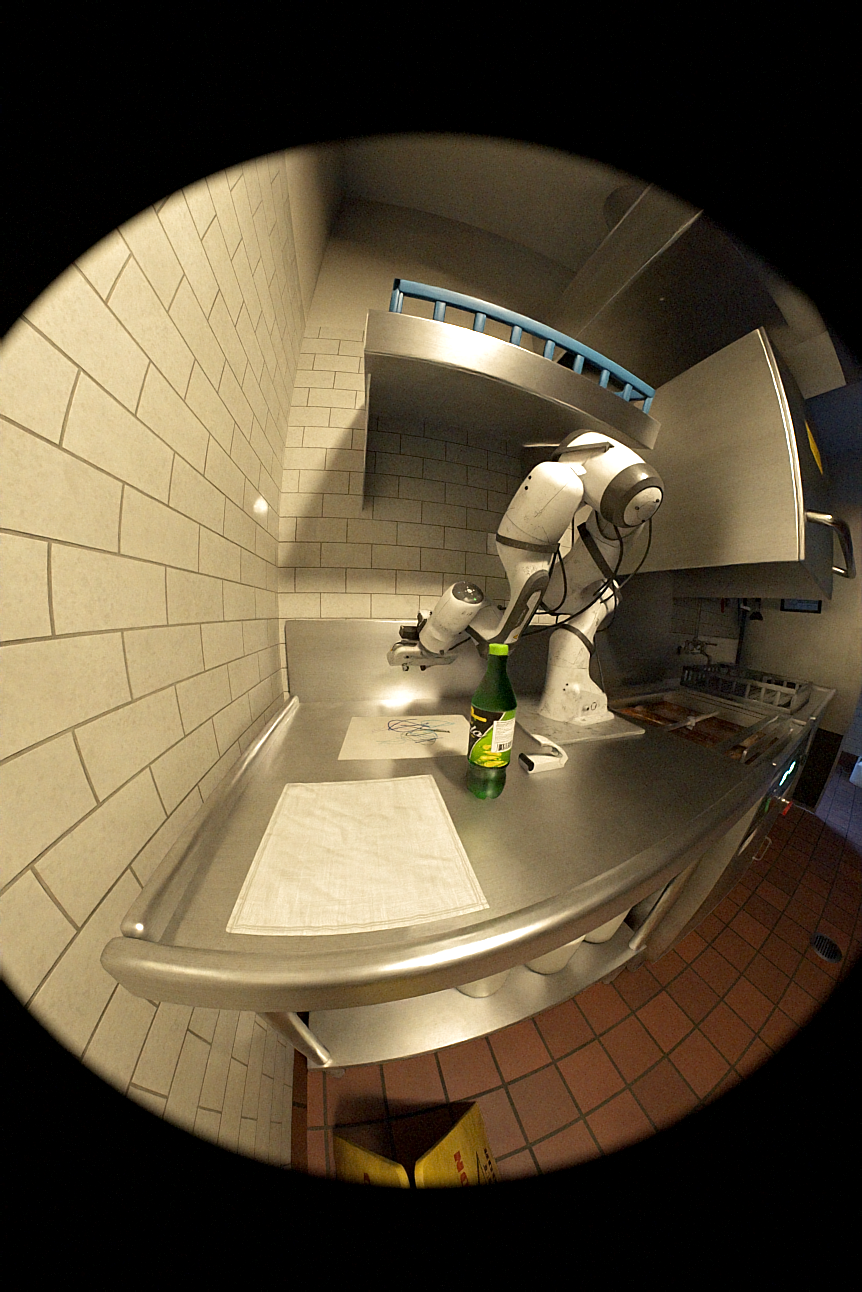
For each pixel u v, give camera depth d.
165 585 0.248
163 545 0.236
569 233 0.462
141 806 0.189
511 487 0.803
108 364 0.096
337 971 0.122
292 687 0.735
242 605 0.473
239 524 0.429
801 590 0.488
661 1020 0.326
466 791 0.380
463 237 0.524
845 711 0.721
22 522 0.078
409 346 0.244
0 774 0.065
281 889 0.200
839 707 0.758
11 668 0.081
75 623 0.133
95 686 0.154
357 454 0.676
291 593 0.709
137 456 0.167
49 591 0.107
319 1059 0.234
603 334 0.561
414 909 0.195
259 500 0.508
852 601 0.674
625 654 0.961
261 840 0.257
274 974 0.111
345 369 0.606
